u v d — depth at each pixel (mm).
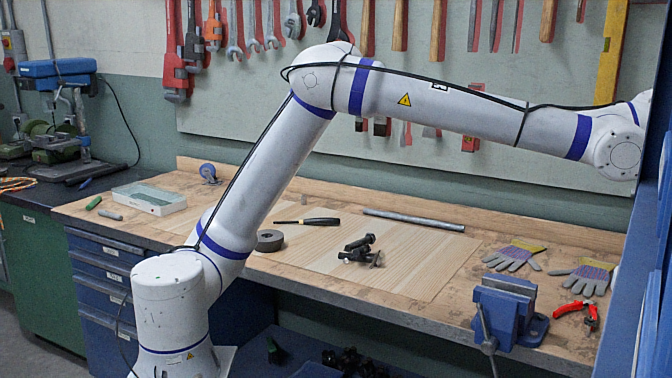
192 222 2066
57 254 2489
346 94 1026
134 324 2182
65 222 2181
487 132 1008
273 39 2191
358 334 2492
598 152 949
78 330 2571
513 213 1971
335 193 2309
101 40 2856
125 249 2020
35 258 2599
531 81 1786
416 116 1029
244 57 2362
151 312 1183
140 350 1249
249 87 2392
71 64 2698
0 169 2759
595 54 1671
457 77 1908
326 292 1578
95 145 3117
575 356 1265
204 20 2422
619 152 941
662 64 578
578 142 974
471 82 1888
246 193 1285
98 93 2983
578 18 1622
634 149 934
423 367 2355
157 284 1163
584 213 1844
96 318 2248
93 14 2834
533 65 1770
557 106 1014
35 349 2833
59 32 3014
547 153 1011
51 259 2527
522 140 999
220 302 2309
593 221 1836
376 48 2035
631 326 323
